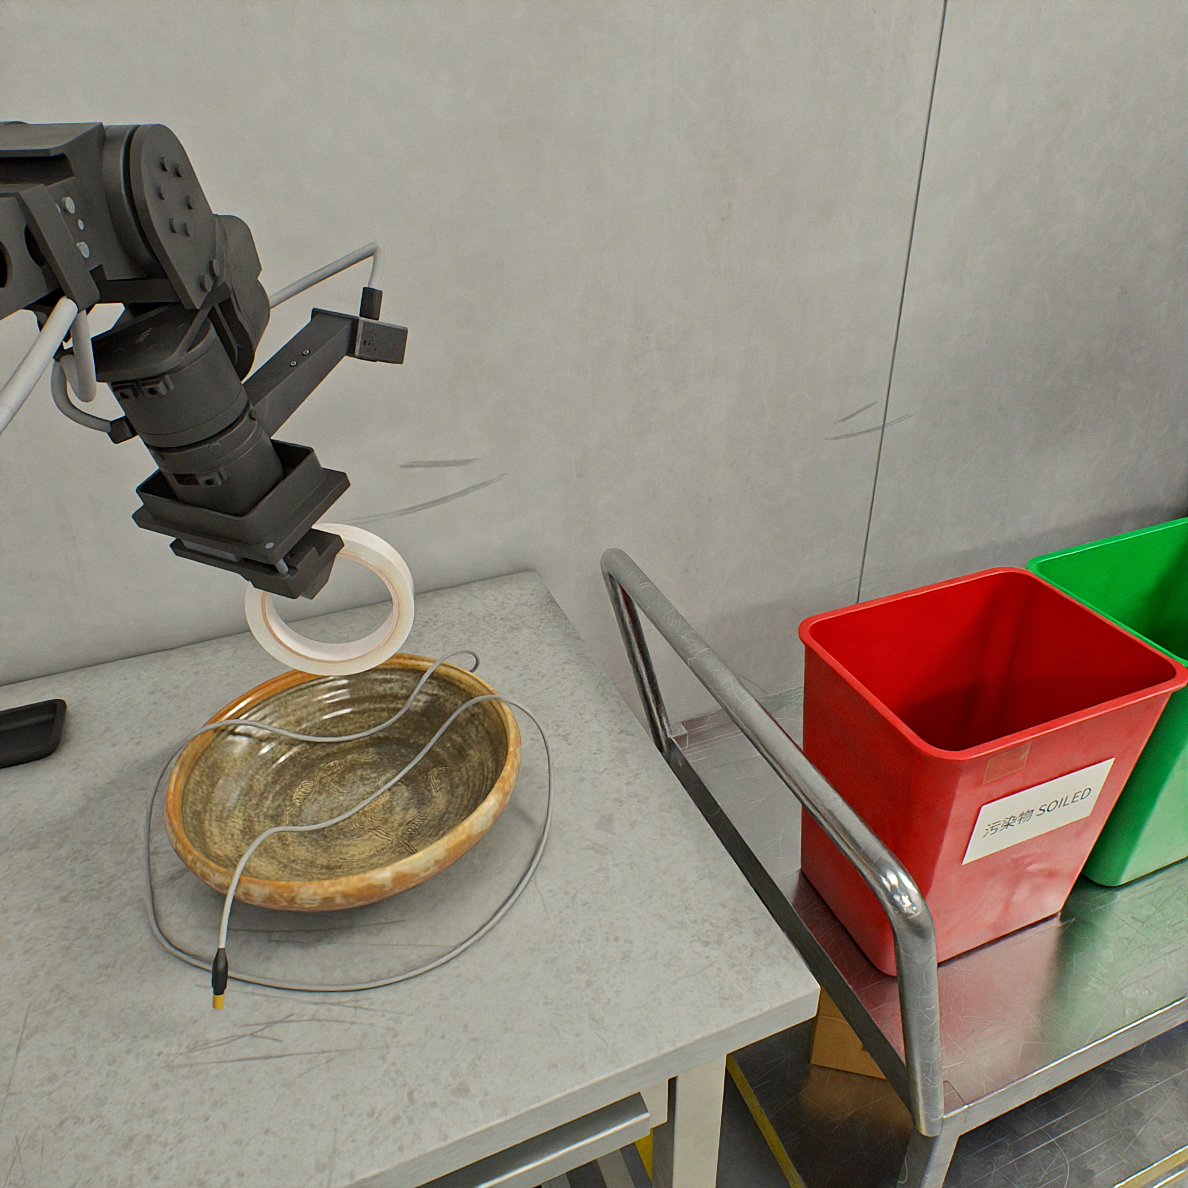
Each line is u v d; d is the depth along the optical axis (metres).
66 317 0.315
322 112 0.706
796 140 0.866
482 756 0.668
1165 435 1.288
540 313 0.851
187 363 0.423
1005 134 0.951
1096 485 1.283
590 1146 0.558
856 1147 1.026
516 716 0.765
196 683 0.815
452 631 0.878
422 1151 0.466
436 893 0.607
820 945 0.812
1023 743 0.666
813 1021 1.118
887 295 0.991
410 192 0.758
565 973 0.553
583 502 0.969
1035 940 0.840
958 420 1.121
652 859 0.628
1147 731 0.733
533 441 0.912
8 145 0.333
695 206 0.859
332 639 0.871
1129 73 0.974
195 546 0.499
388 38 0.700
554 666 0.825
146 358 0.413
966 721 0.934
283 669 0.831
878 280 0.978
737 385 0.973
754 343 0.956
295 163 0.716
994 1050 0.751
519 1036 0.518
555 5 0.733
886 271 0.976
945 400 1.097
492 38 0.727
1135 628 0.978
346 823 0.645
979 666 0.903
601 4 0.745
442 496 0.903
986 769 0.665
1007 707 0.902
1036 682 0.862
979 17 0.877
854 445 1.076
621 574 0.853
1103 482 1.285
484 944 0.572
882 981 0.808
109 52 0.640
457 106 0.741
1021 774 0.690
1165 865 0.904
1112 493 1.305
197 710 0.782
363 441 0.845
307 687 0.715
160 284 0.407
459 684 0.709
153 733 0.757
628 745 0.730
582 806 0.673
